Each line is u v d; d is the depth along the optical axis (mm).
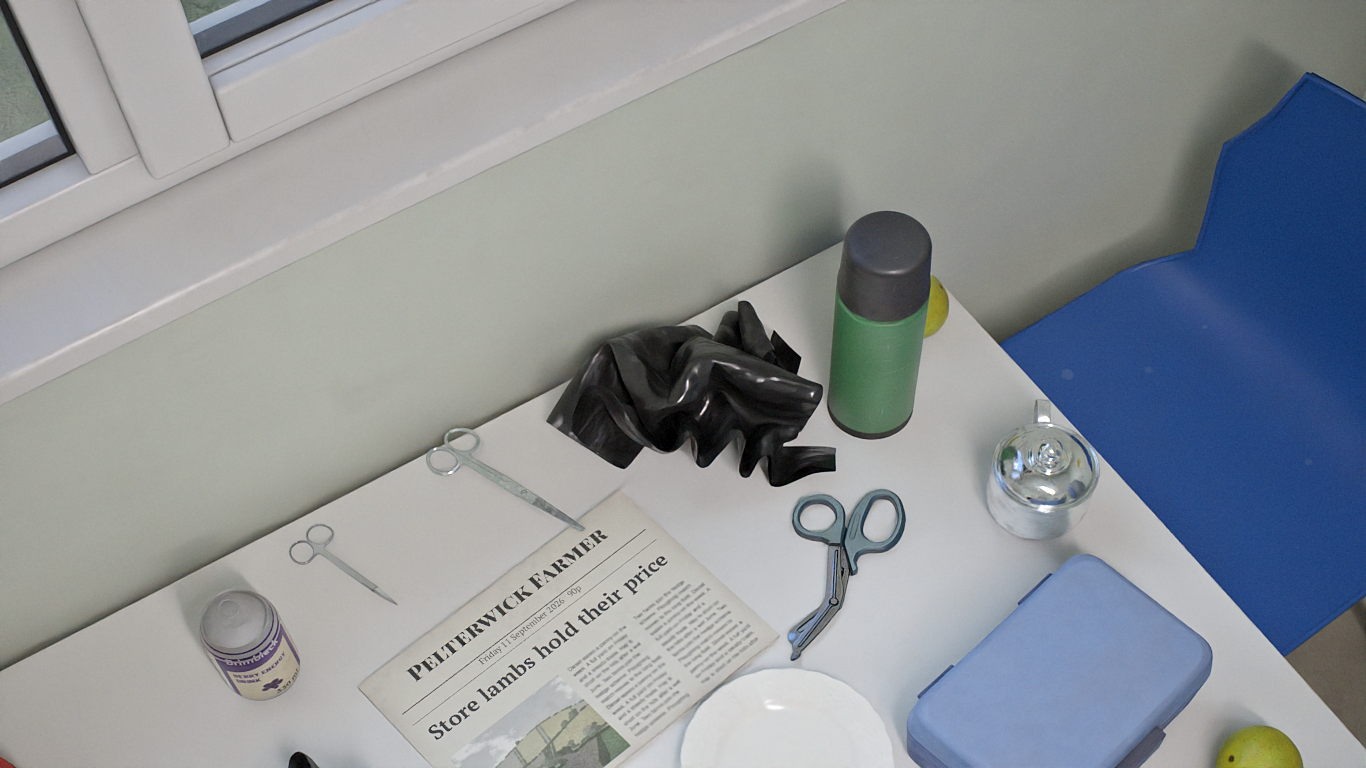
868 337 1546
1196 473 1970
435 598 1629
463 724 1556
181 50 1253
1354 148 1824
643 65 1424
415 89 1424
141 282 1338
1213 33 1941
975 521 1639
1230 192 1982
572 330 1724
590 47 1438
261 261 1351
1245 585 1880
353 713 1573
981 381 1719
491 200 1509
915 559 1622
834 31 1579
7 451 1425
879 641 1582
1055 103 1876
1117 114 1965
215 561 1662
